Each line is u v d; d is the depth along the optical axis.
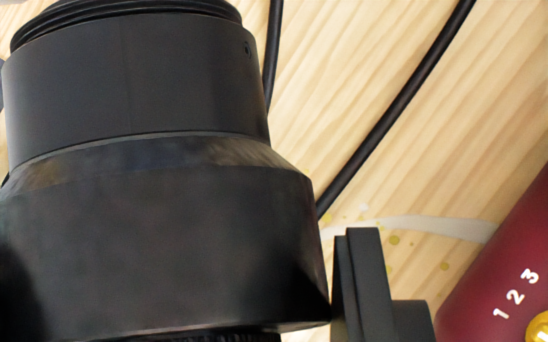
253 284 0.160
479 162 0.458
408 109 0.466
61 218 0.164
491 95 0.454
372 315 0.147
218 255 0.159
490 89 0.454
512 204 0.456
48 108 0.178
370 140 0.466
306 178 0.178
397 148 0.469
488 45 0.452
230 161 0.165
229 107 0.176
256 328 0.172
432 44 0.455
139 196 0.161
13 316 0.170
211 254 0.159
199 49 0.176
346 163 0.473
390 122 0.463
